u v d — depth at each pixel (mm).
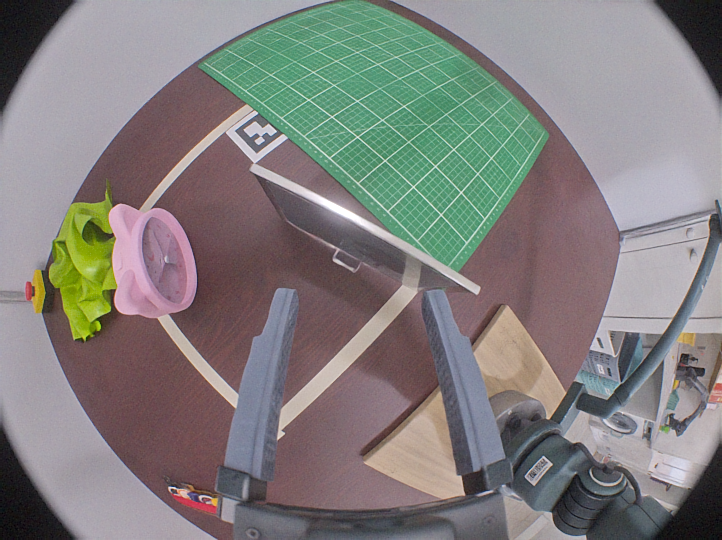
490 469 55
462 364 93
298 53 290
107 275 194
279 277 263
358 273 276
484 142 320
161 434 210
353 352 268
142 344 223
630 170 265
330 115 286
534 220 325
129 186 234
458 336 106
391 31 326
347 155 284
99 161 219
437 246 290
